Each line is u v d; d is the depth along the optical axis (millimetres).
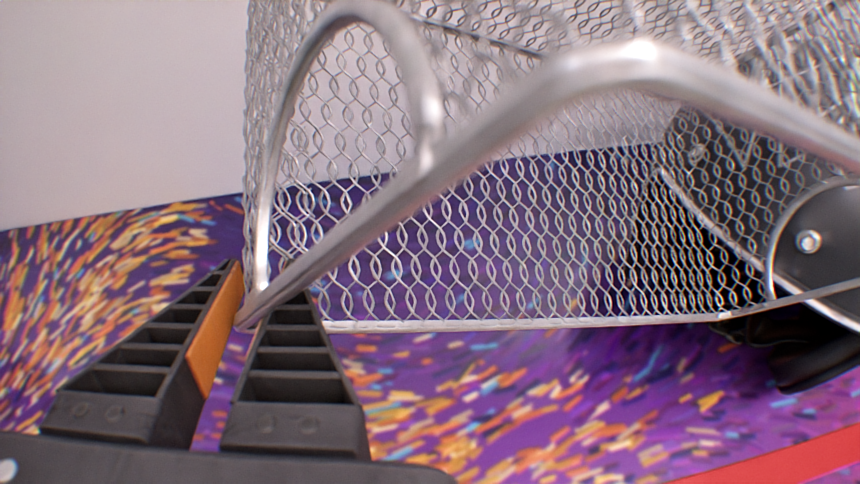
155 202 570
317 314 159
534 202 265
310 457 111
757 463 431
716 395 466
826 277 296
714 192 339
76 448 109
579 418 457
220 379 473
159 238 551
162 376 140
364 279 528
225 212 569
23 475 103
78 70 418
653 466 434
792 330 444
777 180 307
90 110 454
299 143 212
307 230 558
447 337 497
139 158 514
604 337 497
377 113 525
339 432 123
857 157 77
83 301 511
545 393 470
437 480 107
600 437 448
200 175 550
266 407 129
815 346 393
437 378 477
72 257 538
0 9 353
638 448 443
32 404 452
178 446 138
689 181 360
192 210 570
